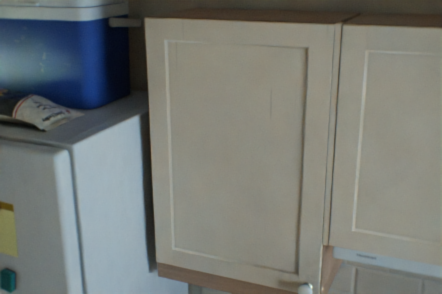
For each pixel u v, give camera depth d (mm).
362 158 1377
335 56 1324
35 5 1590
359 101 1332
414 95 1284
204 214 1608
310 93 1373
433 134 1294
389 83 1298
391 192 1374
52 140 1379
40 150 1322
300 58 1362
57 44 1619
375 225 1415
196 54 1467
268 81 1412
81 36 1585
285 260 1549
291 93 1398
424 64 1256
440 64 1243
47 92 1687
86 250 1449
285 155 1454
